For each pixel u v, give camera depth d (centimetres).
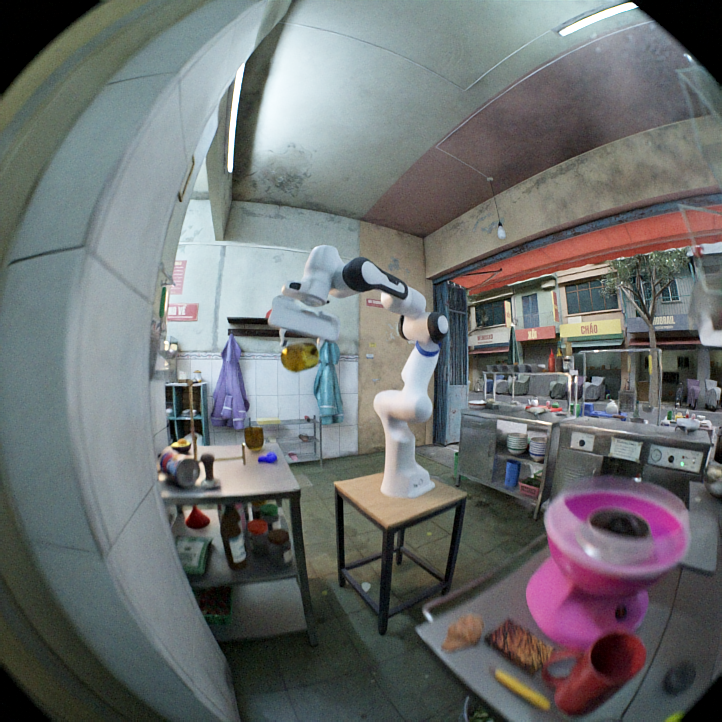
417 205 283.3
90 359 22.4
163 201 37.6
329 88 114.0
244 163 190.4
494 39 51.3
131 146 17.6
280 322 66.0
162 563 36.2
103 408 25.9
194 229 235.2
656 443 79.7
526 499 157.7
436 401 386.0
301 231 292.2
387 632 75.4
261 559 69.5
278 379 289.3
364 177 232.9
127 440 33.4
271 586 86.3
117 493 26.6
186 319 240.4
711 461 51.9
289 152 185.9
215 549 69.8
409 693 44.5
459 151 179.0
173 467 55.3
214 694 25.5
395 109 136.7
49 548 13.0
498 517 162.8
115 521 23.8
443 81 101.2
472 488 219.2
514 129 133.4
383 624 73.3
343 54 81.8
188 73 18.7
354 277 66.9
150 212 33.2
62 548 14.4
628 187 102.5
